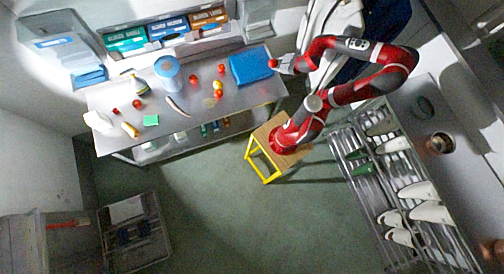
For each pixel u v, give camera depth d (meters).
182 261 2.114
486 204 1.365
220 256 2.144
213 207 2.259
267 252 2.177
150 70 1.638
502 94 1.311
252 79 1.673
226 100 1.644
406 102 1.521
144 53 1.362
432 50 1.541
